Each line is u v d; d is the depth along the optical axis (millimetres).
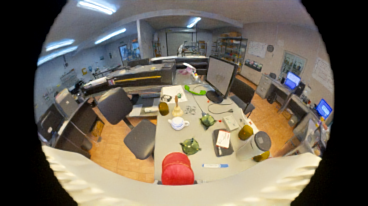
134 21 1829
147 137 690
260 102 1709
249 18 1464
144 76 852
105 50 4195
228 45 3764
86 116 733
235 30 2797
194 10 1884
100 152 703
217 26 3671
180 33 4907
